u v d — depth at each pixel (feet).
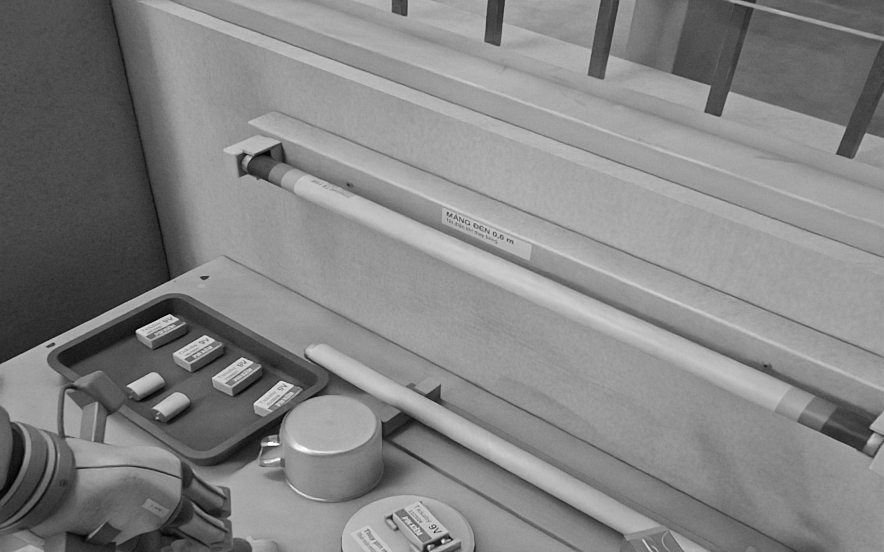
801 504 2.872
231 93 3.424
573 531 2.995
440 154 2.950
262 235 3.844
